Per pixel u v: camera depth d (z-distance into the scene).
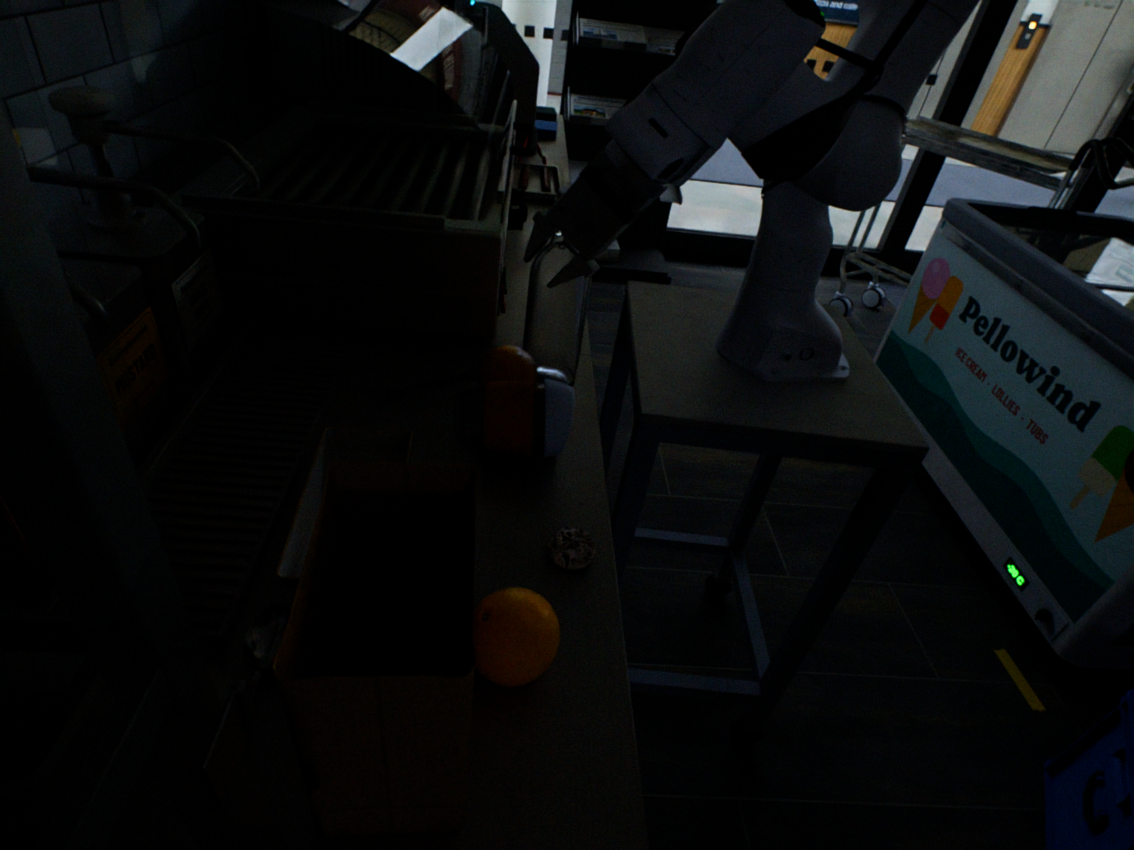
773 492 2.172
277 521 0.622
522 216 1.092
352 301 0.881
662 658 1.624
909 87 0.820
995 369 1.926
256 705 0.486
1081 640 1.586
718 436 0.948
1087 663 1.608
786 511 2.103
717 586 1.772
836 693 1.595
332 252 0.839
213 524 0.601
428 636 0.548
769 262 0.977
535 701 0.512
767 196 0.965
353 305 0.885
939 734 1.536
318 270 0.854
